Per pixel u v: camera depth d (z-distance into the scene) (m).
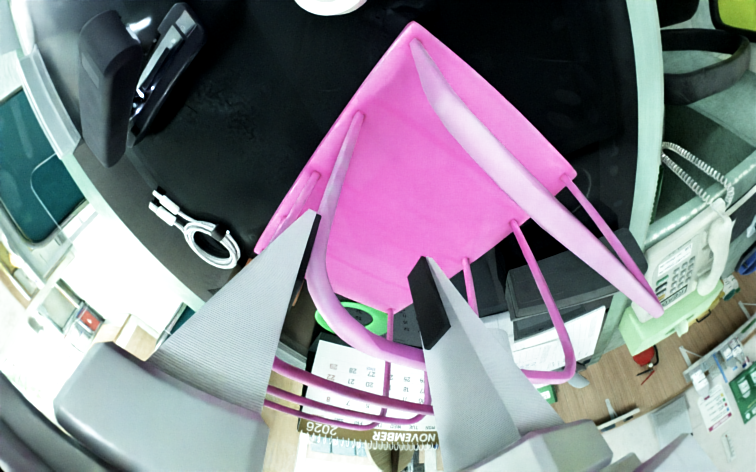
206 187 0.231
